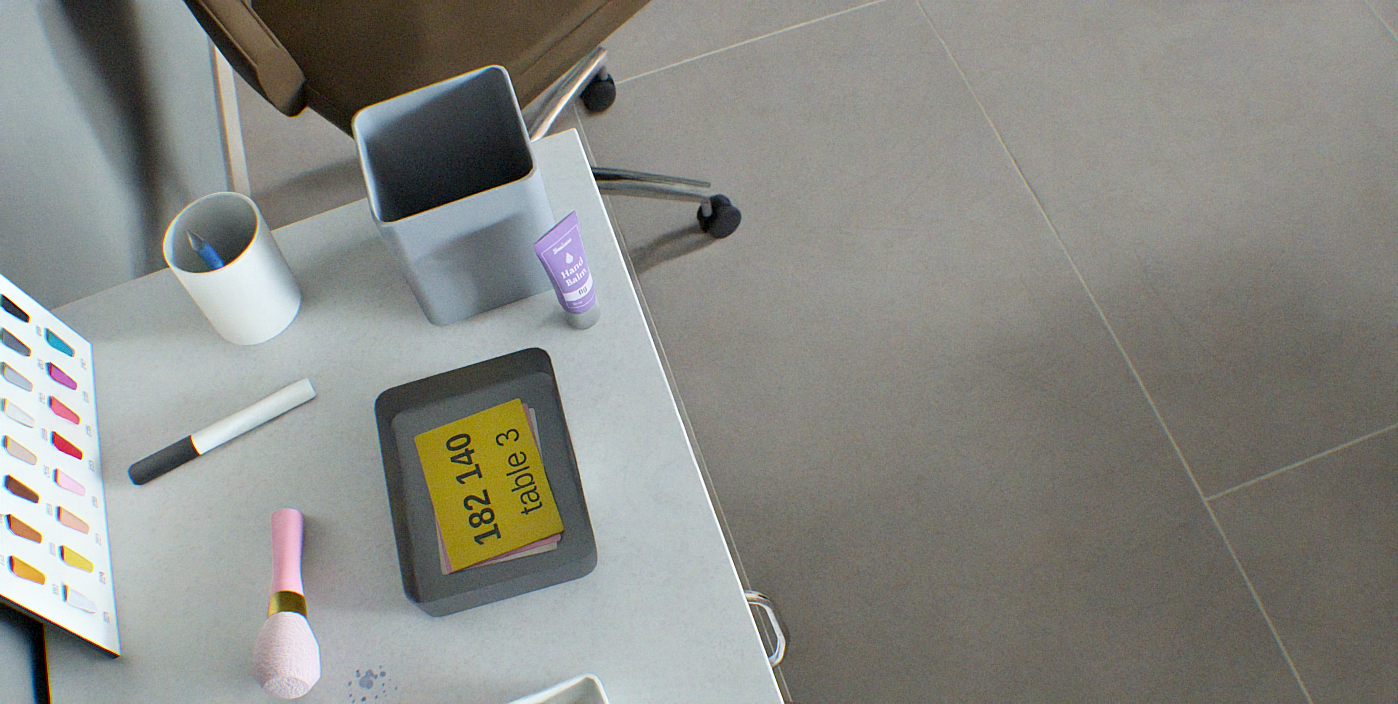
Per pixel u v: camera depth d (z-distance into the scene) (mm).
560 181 1089
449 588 920
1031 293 1871
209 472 997
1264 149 1940
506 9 1539
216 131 2097
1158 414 1754
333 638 917
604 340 1008
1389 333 1762
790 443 1806
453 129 1028
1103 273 1871
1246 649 1581
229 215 1029
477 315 1034
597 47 2074
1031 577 1668
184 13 2117
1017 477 1737
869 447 1788
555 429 971
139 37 1797
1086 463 1733
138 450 1015
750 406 1842
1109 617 1627
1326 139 1934
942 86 2076
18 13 1336
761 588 1710
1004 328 1849
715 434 1828
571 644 893
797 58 2143
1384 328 1767
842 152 2037
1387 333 1763
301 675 871
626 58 2192
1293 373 1754
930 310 1879
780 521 1753
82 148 1423
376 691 893
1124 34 2083
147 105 1738
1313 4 2068
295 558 929
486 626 907
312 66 1551
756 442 1814
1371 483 1661
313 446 996
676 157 2074
